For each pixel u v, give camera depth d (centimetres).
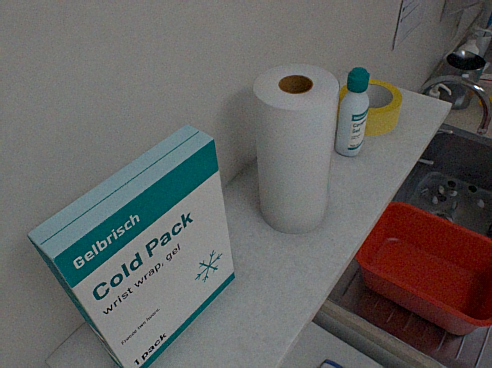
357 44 95.7
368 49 102.7
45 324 50.2
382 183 69.7
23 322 47.3
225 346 51.9
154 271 43.1
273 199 59.5
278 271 59.0
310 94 49.4
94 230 34.2
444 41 169.5
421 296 97.0
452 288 111.1
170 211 40.9
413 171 147.0
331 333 118.2
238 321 54.1
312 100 48.5
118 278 39.2
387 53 116.0
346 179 70.9
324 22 78.4
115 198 36.3
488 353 99.4
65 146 42.8
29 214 42.5
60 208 45.3
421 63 152.4
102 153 47.1
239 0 56.1
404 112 82.8
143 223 38.6
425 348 101.2
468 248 110.7
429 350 100.8
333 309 110.1
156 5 45.2
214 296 56.2
